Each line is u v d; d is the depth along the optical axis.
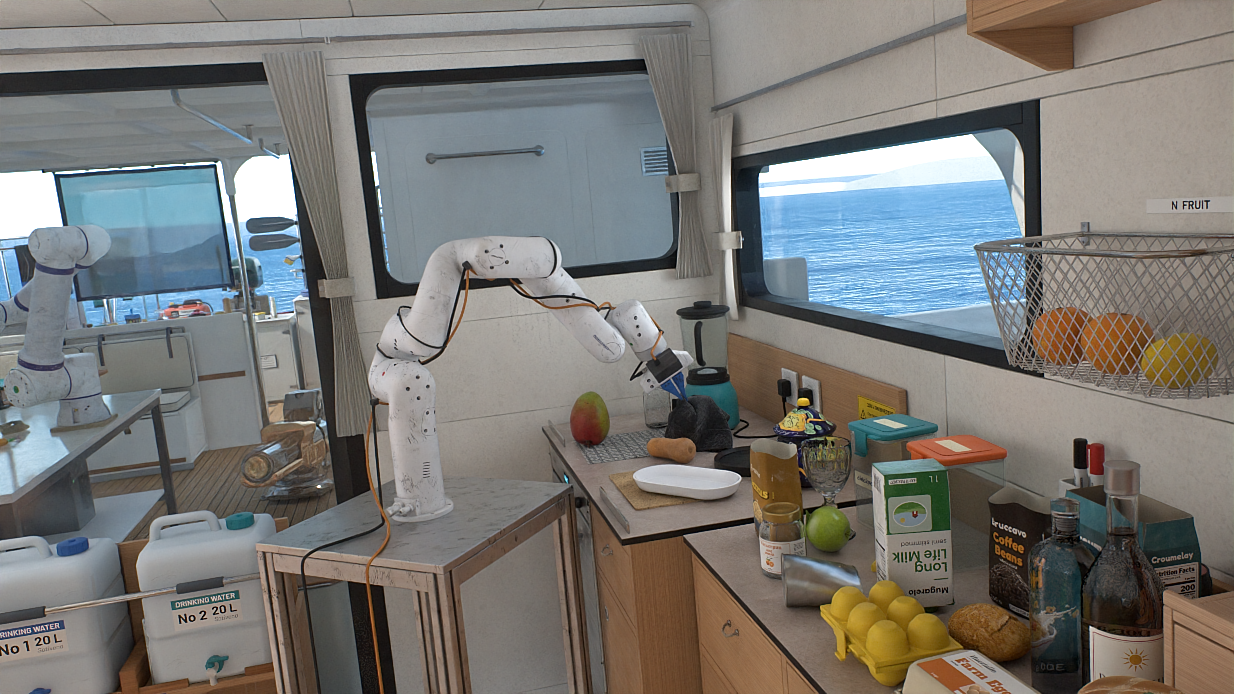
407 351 1.875
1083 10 1.111
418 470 1.838
